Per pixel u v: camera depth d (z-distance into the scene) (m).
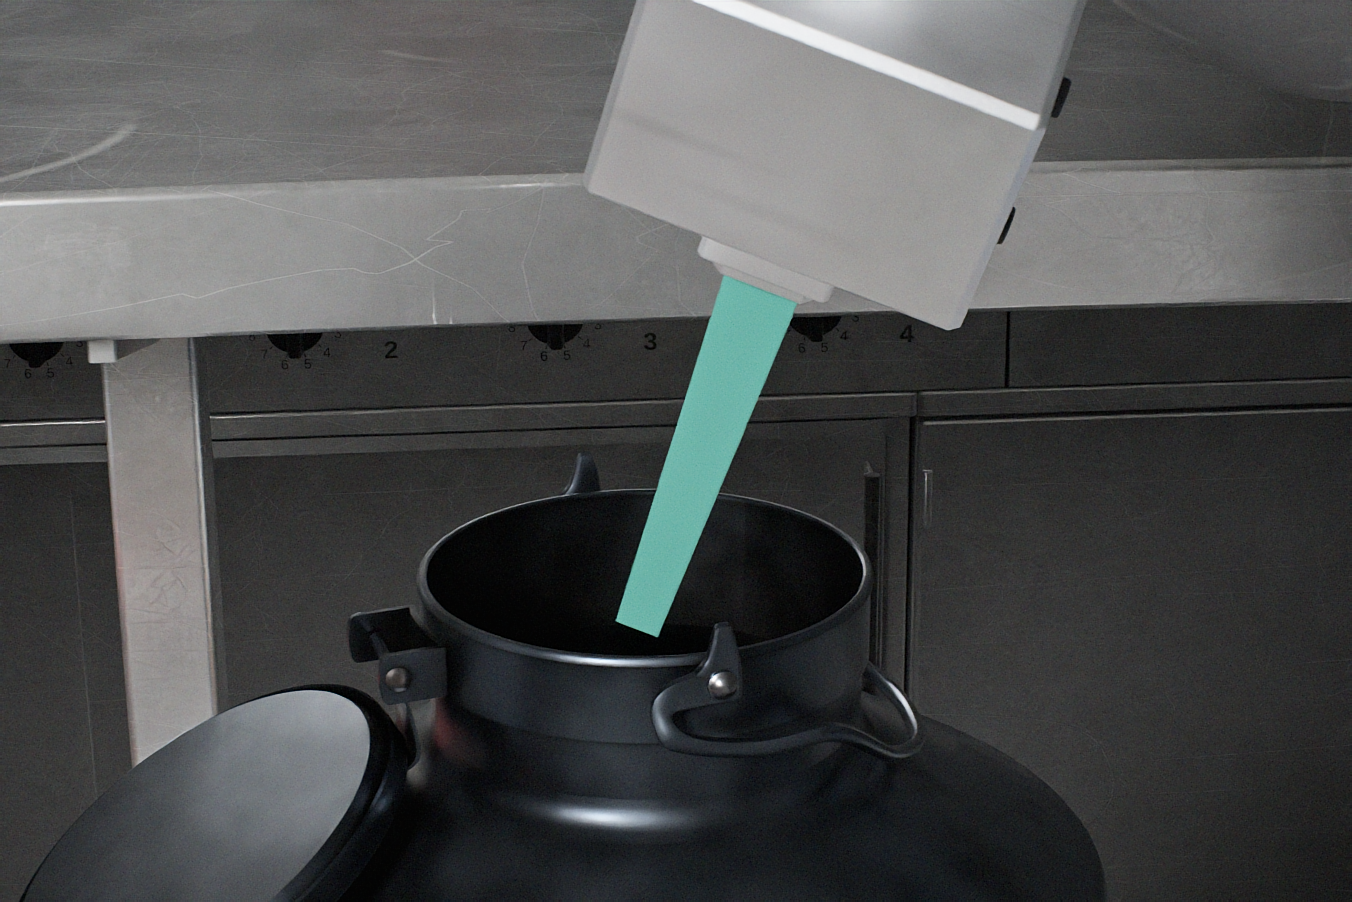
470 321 0.783
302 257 0.774
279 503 2.211
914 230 0.430
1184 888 2.377
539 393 2.195
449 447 2.203
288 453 2.195
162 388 0.929
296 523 2.217
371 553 2.229
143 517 0.943
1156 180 0.784
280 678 2.258
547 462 2.216
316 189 0.769
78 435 2.179
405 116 0.835
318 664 2.256
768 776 0.620
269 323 0.779
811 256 0.438
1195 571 2.284
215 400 2.178
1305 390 2.241
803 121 0.422
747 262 0.445
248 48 0.921
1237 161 0.786
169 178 0.775
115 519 0.943
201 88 0.871
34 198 0.764
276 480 2.205
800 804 0.624
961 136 0.416
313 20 0.959
